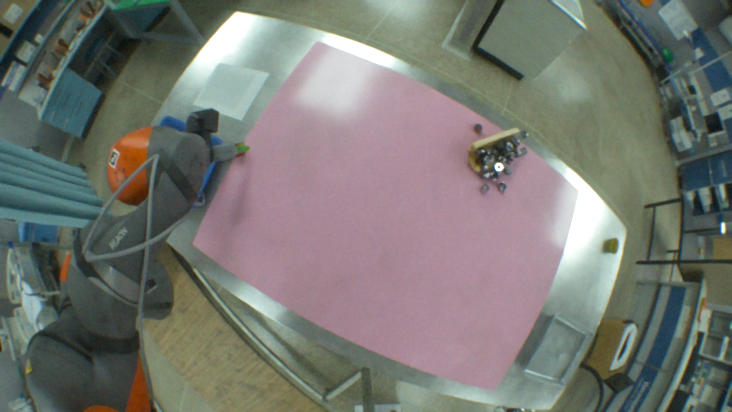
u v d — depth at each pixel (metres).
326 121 0.670
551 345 0.595
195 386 0.665
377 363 0.601
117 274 0.213
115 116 1.626
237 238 0.634
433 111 0.675
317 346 1.436
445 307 0.616
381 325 0.611
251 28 0.718
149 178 0.285
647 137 1.661
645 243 1.498
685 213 0.778
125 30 1.431
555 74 1.681
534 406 0.567
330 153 0.660
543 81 1.664
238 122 0.674
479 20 1.276
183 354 0.681
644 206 1.536
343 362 1.424
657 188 1.579
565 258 0.632
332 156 0.659
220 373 0.677
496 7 1.358
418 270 0.627
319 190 0.649
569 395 1.331
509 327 0.607
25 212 0.356
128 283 0.229
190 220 0.641
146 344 1.397
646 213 1.538
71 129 1.280
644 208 1.542
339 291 0.621
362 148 0.662
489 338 0.604
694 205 1.307
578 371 1.365
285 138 0.664
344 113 0.673
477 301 0.617
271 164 0.656
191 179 0.326
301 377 1.309
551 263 0.627
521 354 0.598
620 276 1.466
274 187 0.649
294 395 0.674
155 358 1.385
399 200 0.647
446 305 0.617
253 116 0.675
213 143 0.661
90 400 0.093
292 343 1.436
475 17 1.272
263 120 0.671
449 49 1.670
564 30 0.924
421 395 1.392
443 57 1.662
